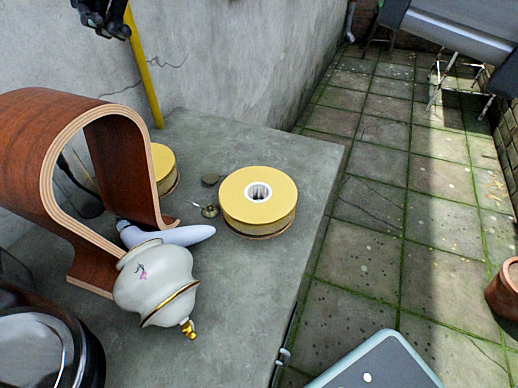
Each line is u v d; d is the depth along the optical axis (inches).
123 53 22.15
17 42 15.68
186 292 13.16
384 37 132.67
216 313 15.19
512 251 57.39
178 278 13.34
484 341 45.73
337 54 128.74
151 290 12.54
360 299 50.13
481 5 5.99
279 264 17.28
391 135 85.07
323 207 20.53
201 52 31.77
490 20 6.02
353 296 50.50
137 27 22.72
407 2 6.71
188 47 29.39
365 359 34.49
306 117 91.49
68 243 18.15
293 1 55.71
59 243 18.14
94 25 13.07
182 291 12.84
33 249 17.82
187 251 14.51
